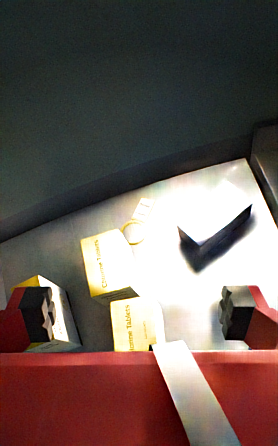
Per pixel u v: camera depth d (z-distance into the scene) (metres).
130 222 0.618
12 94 0.343
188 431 0.061
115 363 0.083
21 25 0.247
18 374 0.080
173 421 0.072
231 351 0.088
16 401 0.074
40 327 0.120
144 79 0.374
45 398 0.075
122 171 0.588
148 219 0.617
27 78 0.325
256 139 0.531
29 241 0.672
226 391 0.077
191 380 0.075
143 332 0.505
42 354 0.086
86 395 0.076
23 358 0.084
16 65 0.300
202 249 0.555
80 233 0.647
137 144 0.517
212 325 0.581
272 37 0.314
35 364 0.082
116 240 0.522
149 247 0.614
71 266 0.646
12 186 0.539
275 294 0.560
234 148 0.575
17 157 0.470
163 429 0.070
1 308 0.649
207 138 0.533
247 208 0.527
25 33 0.259
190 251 0.596
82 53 0.309
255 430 0.070
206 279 0.588
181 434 0.069
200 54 0.340
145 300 0.507
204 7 0.265
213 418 0.064
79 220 0.649
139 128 0.477
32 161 0.491
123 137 0.491
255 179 0.577
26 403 0.074
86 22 0.265
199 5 0.261
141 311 0.507
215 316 0.581
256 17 0.281
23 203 0.602
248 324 0.122
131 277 0.537
